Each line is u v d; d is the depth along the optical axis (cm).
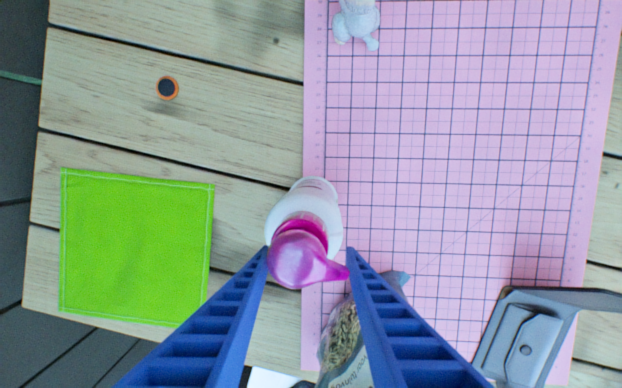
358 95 29.5
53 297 35.1
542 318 30.2
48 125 32.2
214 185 31.9
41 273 34.8
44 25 34.4
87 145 32.3
